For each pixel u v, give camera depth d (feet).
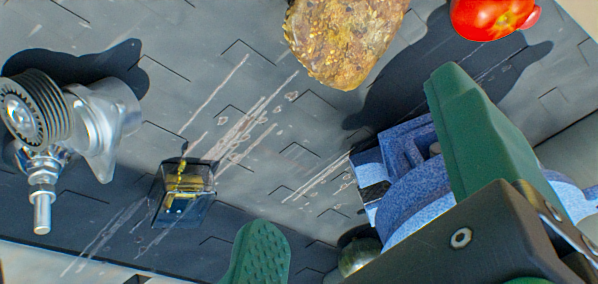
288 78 1.705
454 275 0.277
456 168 0.415
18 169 1.586
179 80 1.586
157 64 1.521
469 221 0.295
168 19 1.421
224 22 1.480
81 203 1.888
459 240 0.290
